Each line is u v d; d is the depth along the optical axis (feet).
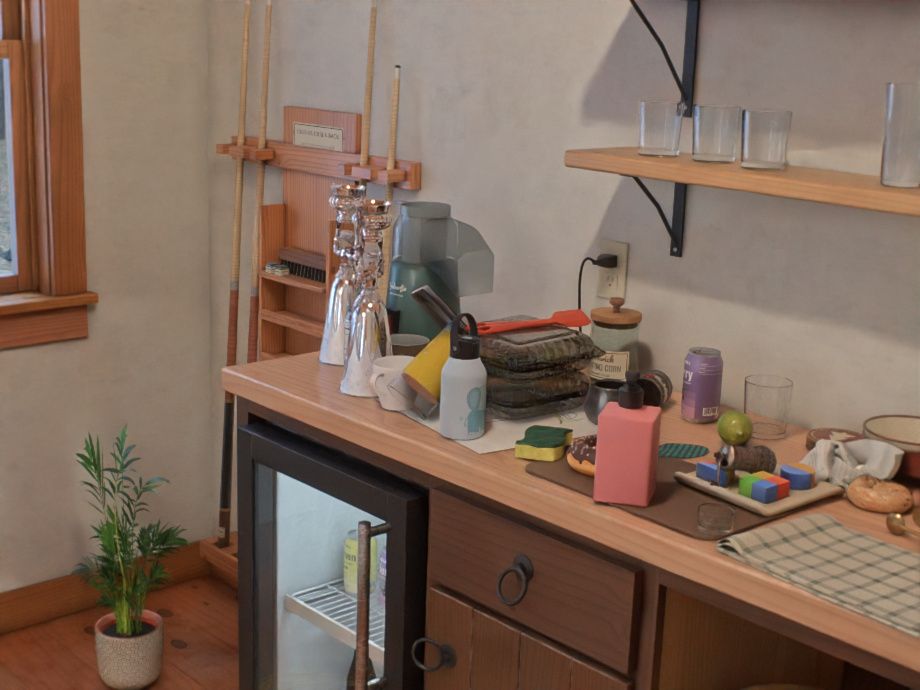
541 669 6.521
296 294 10.868
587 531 6.087
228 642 11.213
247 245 11.426
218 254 11.794
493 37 8.869
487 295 9.254
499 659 6.747
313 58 10.375
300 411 7.690
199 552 12.418
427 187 9.573
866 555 5.574
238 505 8.346
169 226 11.576
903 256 6.856
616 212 8.274
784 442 7.147
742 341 7.691
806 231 7.271
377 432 7.169
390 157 9.608
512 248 9.006
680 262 7.951
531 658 6.565
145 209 11.386
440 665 7.034
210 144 11.651
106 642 10.139
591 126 8.331
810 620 5.231
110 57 10.889
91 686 10.390
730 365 7.778
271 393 7.892
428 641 7.030
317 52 10.327
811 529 5.792
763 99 7.362
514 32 8.718
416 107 9.545
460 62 9.140
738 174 6.791
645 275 8.168
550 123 8.589
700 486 6.232
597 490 6.095
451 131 9.303
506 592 6.638
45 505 11.298
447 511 6.897
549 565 6.379
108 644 10.136
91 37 10.743
